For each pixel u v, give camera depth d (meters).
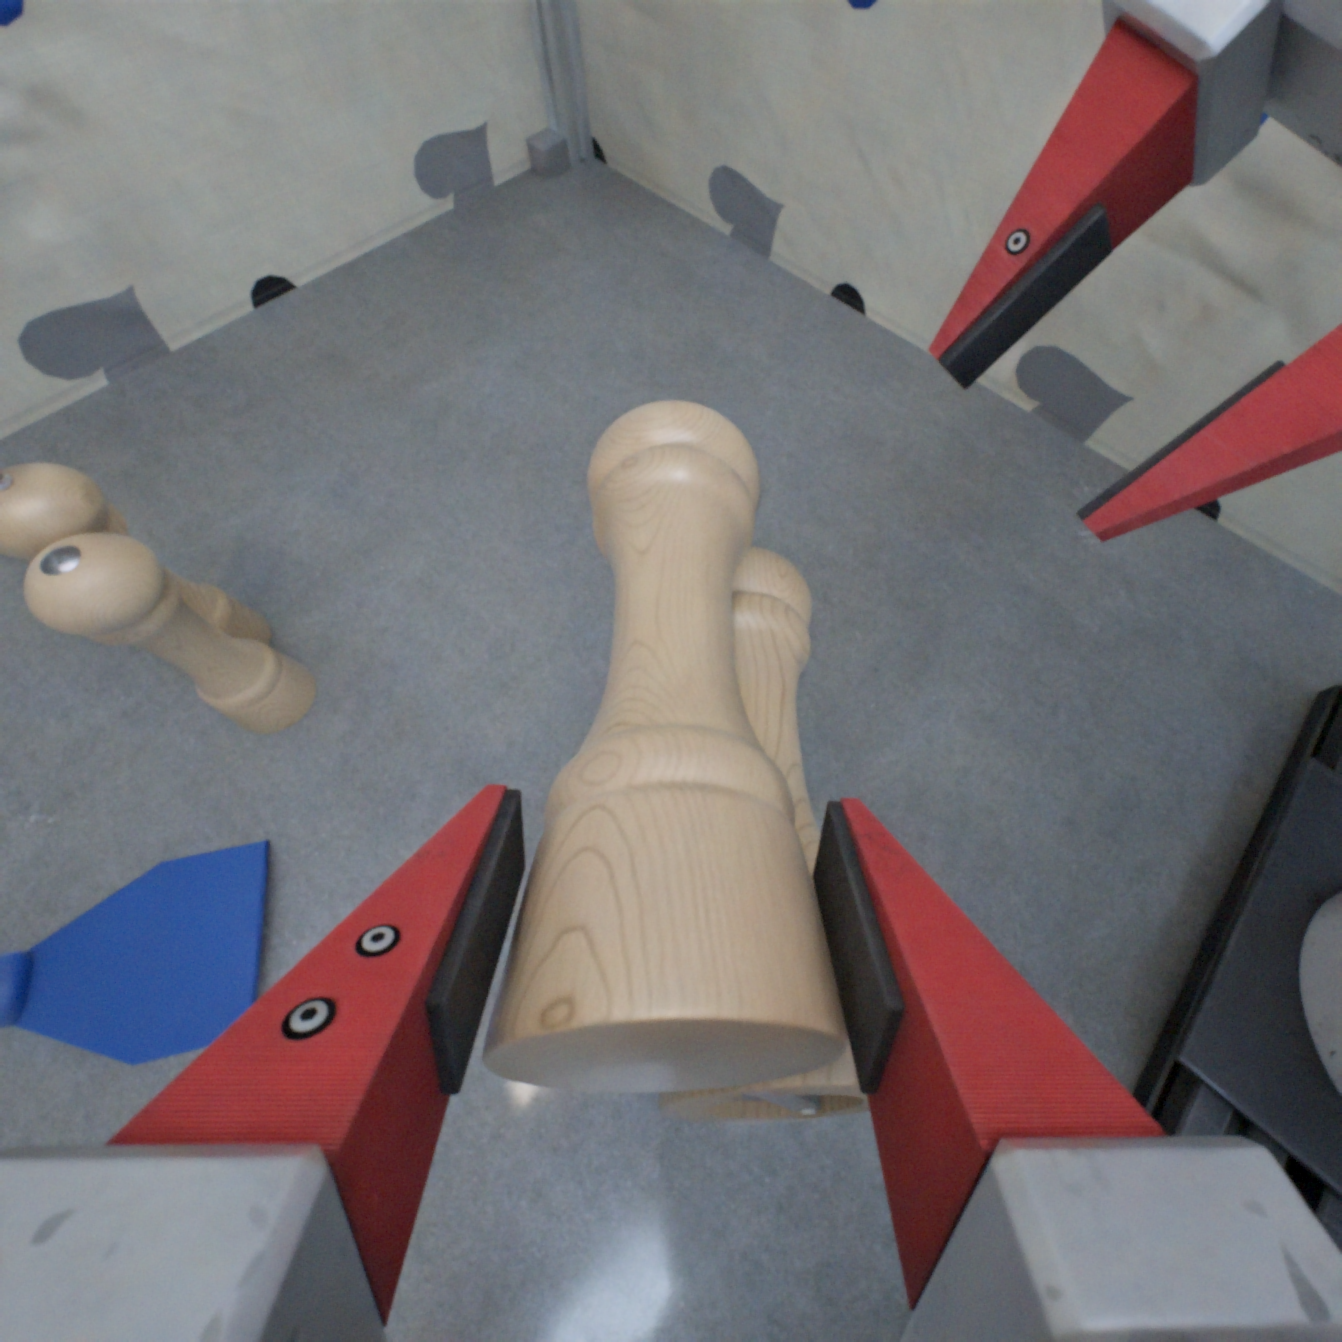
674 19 0.497
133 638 0.273
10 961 0.299
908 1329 0.059
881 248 0.509
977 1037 0.059
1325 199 0.329
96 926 0.314
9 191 0.390
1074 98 0.100
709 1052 0.079
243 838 0.345
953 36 0.387
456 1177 0.286
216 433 0.468
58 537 0.271
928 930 0.071
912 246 0.491
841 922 0.084
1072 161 0.101
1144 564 0.455
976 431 0.505
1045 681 0.410
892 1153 0.068
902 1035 0.067
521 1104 0.299
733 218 0.586
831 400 0.513
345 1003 0.057
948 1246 0.052
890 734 0.389
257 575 0.418
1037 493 0.480
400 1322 0.265
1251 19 0.085
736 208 0.576
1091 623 0.431
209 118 0.438
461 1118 0.296
